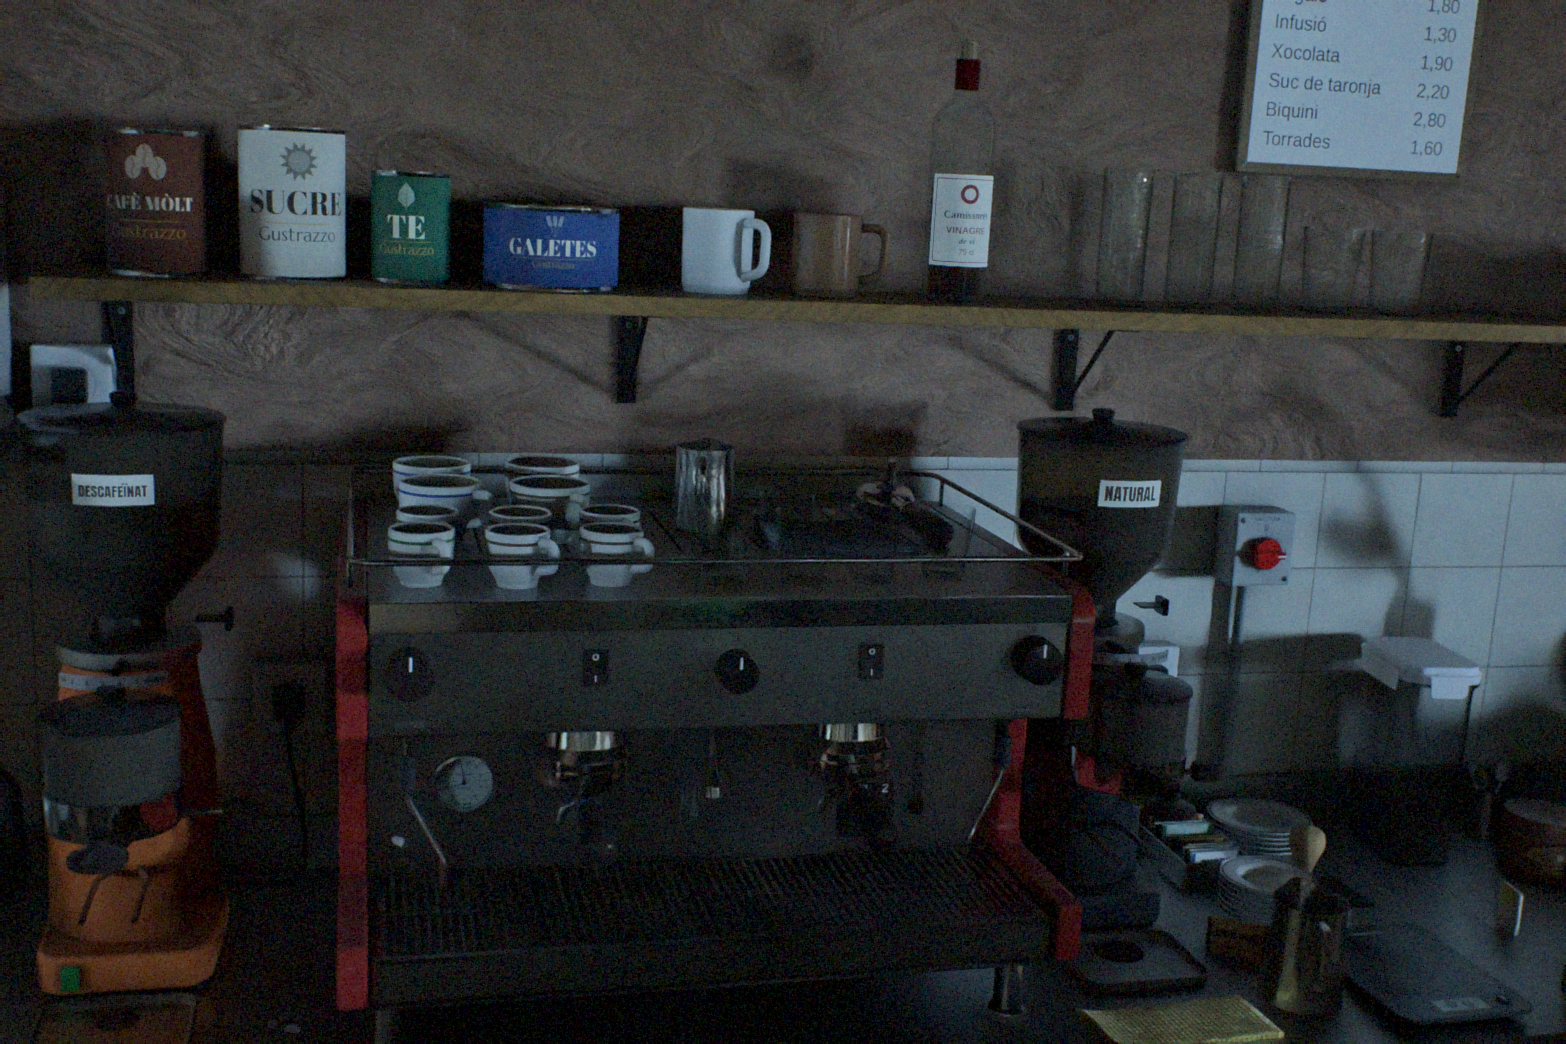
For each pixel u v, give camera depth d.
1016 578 1.729
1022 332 2.159
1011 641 1.671
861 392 2.123
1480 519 2.371
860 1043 1.712
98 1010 1.695
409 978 1.557
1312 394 2.278
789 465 2.120
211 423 1.701
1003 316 1.923
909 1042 1.719
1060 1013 1.796
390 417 1.989
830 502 2.089
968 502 2.178
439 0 1.907
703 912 1.684
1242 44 2.150
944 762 1.865
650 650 1.582
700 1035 1.712
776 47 2.009
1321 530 2.313
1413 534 2.350
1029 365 2.170
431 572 1.555
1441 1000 1.830
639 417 2.061
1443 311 2.291
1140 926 2.017
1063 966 1.906
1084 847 1.999
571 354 2.025
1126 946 1.947
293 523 1.977
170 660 1.728
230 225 1.902
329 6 1.880
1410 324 2.052
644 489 2.071
